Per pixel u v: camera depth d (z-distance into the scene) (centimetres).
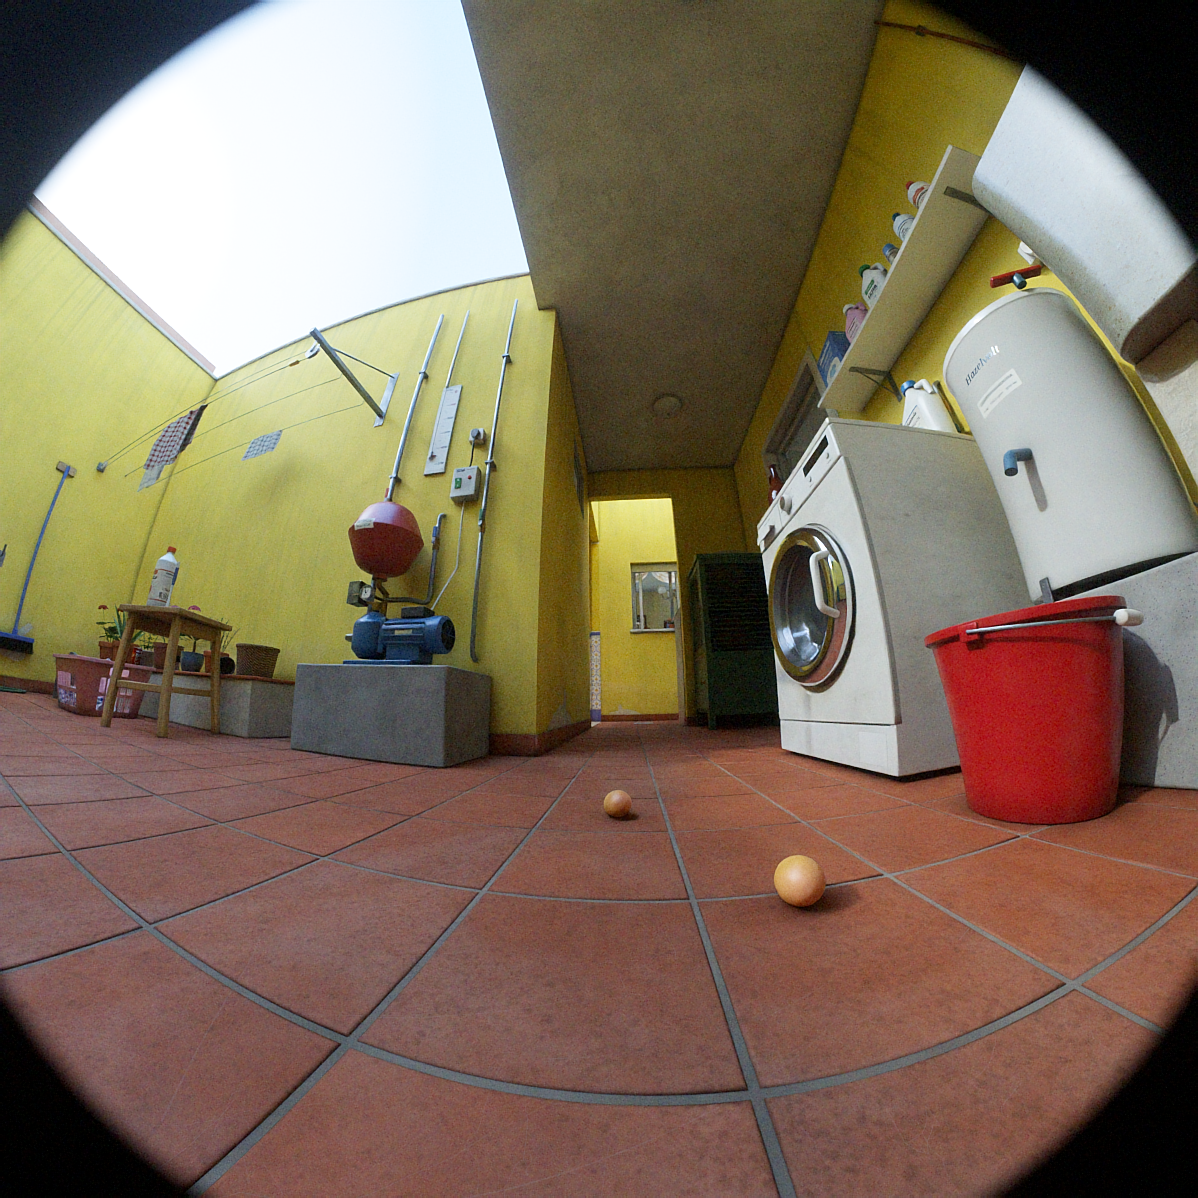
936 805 41.4
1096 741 22.3
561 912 27.1
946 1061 7.4
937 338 83.6
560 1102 9.5
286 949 16.6
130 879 16.5
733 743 154.4
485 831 47.6
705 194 118.5
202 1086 5.3
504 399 170.1
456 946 21.2
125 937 10.8
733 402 261.0
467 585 147.4
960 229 53.6
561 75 69.1
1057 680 25.9
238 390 215.6
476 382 175.7
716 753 126.1
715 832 46.1
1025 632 29.0
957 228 53.7
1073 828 21.6
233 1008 10.2
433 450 165.1
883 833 36.5
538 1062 11.8
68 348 96.7
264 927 18.1
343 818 46.1
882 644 63.4
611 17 46.8
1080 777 22.9
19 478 88.1
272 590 159.7
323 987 14.3
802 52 49.3
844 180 93.8
